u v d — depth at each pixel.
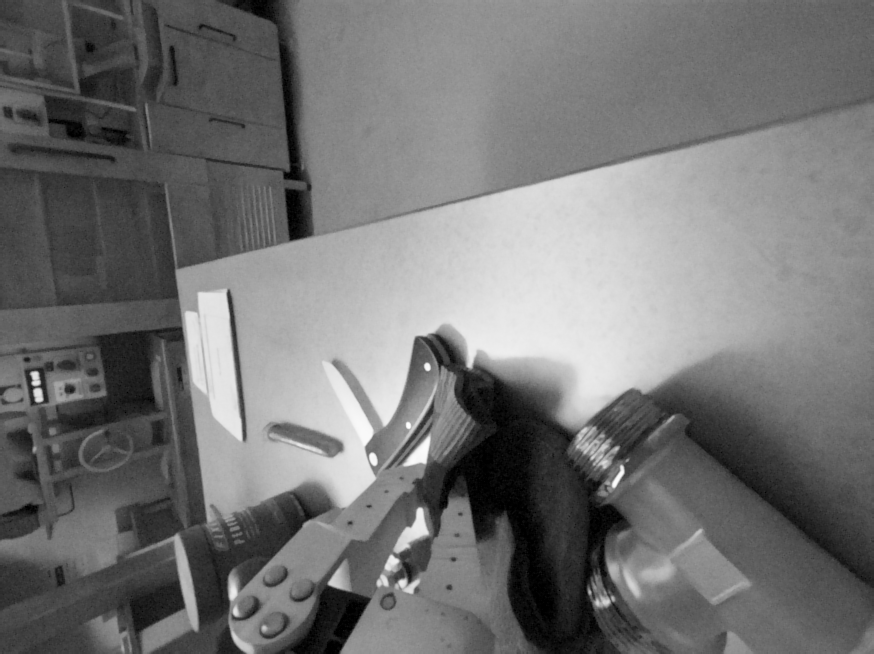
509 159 1.158
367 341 0.255
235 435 0.500
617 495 0.108
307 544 0.121
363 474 0.279
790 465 0.106
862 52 0.640
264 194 1.886
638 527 0.107
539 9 1.036
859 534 0.098
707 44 0.786
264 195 1.887
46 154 1.362
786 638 0.084
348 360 0.276
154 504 2.103
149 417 1.739
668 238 0.121
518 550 0.146
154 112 1.653
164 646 0.438
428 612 0.105
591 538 0.128
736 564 0.090
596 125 0.964
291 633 0.098
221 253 1.777
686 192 0.116
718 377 0.116
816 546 0.092
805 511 0.105
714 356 0.116
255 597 0.105
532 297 0.159
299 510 0.364
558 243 0.148
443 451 0.152
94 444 1.678
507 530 0.155
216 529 0.331
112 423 1.656
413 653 0.096
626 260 0.131
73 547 1.951
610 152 0.947
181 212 1.632
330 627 0.106
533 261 0.157
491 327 0.177
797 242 0.100
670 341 0.124
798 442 0.104
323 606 0.111
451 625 0.101
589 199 0.138
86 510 1.976
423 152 1.422
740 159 0.106
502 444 0.170
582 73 0.974
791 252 0.101
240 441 0.508
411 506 0.160
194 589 0.297
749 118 0.753
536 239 0.155
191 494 1.743
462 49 1.238
